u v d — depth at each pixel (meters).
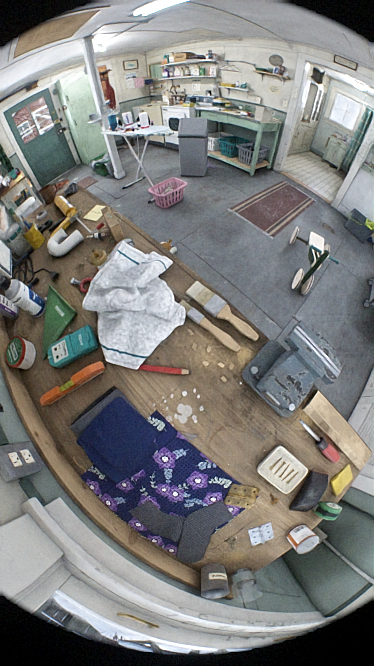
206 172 2.250
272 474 0.343
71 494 0.270
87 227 0.640
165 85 1.850
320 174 2.477
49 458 0.308
